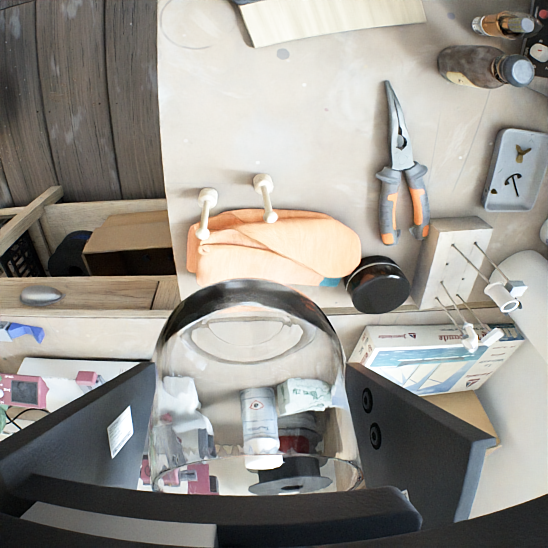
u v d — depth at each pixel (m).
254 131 0.341
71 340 0.543
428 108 0.331
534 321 0.419
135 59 0.846
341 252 0.426
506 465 0.585
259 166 0.370
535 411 0.540
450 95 0.320
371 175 0.388
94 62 0.828
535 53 0.234
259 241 0.383
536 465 0.498
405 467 0.061
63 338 0.538
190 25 0.255
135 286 0.630
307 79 0.305
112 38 0.784
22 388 0.501
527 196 0.413
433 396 0.694
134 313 0.526
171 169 0.362
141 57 0.845
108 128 0.992
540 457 0.494
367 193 0.404
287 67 0.295
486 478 0.639
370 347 0.547
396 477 0.064
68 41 0.760
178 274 0.465
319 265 0.432
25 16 0.656
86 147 1.025
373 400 0.084
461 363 0.602
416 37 0.273
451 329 0.585
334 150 0.363
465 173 0.391
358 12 0.249
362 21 0.256
